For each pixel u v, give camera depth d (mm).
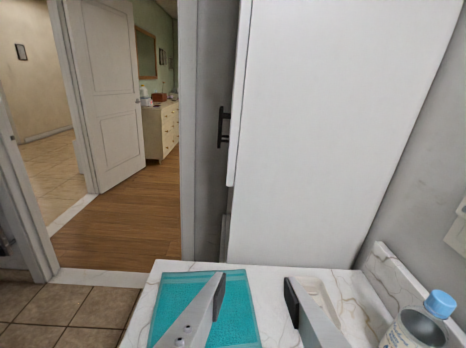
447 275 373
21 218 1208
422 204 431
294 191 528
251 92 431
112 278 1500
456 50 383
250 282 509
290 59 406
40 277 1393
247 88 428
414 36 391
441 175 397
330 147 481
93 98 2126
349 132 467
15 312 1239
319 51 401
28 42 3621
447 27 384
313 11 374
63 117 4557
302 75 418
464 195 355
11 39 3327
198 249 1315
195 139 1026
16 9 3344
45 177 2713
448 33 389
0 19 3114
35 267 1354
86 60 1976
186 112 961
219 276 120
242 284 496
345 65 411
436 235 398
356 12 375
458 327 342
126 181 2807
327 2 369
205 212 1201
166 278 492
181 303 442
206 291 99
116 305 1335
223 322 415
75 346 1119
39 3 3746
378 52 402
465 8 367
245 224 569
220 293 105
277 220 565
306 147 481
